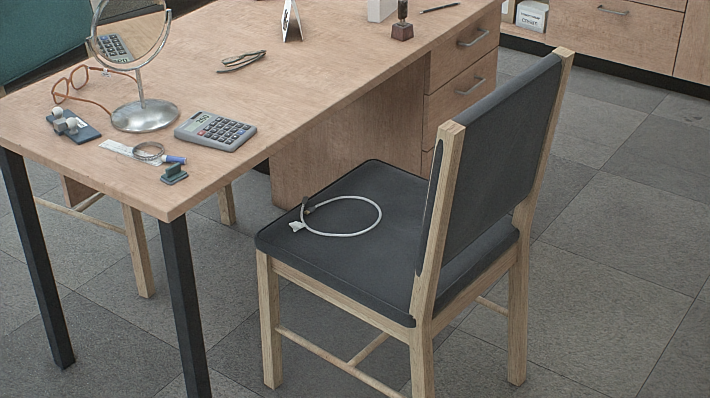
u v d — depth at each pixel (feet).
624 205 9.589
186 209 5.407
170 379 7.521
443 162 5.030
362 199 6.898
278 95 6.497
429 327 5.902
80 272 8.755
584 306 8.224
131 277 8.679
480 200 5.671
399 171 7.259
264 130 6.066
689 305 8.212
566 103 11.561
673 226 9.254
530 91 5.502
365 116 8.261
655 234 9.142
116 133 6.062
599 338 7.863
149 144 5.930
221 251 9.009
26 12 8.126
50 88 6.650
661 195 9.740
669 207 9.545
